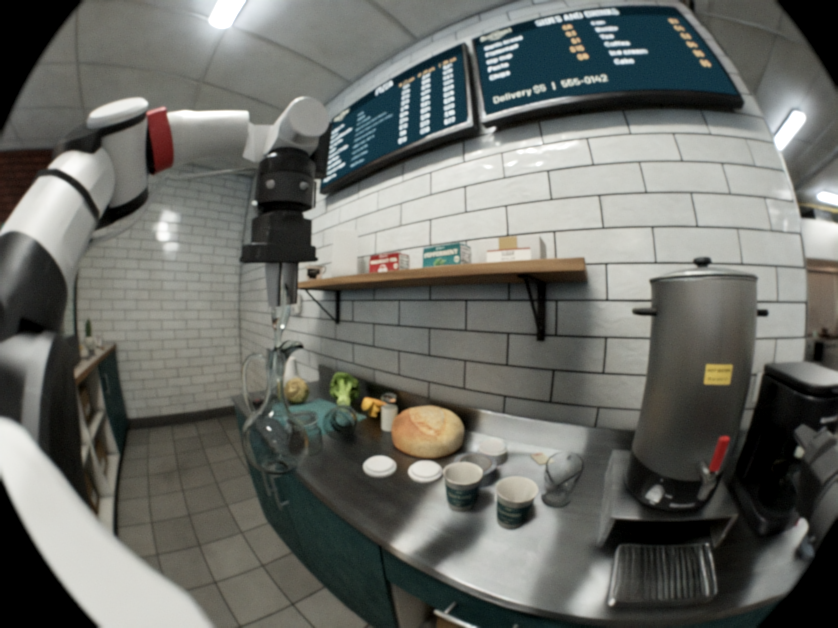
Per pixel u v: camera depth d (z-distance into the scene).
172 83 0.768
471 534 0.377
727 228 0.385
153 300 1.691
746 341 0.191
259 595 0.501
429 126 0.885
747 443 0.233
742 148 0.292
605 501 0.369
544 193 0.724
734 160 0.326
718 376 0.216
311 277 1.105
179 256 1.925
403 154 0.987
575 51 0.526
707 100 0.305
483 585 0.248
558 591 0.204
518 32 0.633
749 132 0.253
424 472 0.584
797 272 0.209
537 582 0.235
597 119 0.594
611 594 0.152
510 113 0.695
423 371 0.990
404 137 0.960
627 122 0.538
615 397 0.596
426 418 0.744
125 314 1.408
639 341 0.565
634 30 0.368
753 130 0.237
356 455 0.672
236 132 0.224
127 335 1.419
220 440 1.795
